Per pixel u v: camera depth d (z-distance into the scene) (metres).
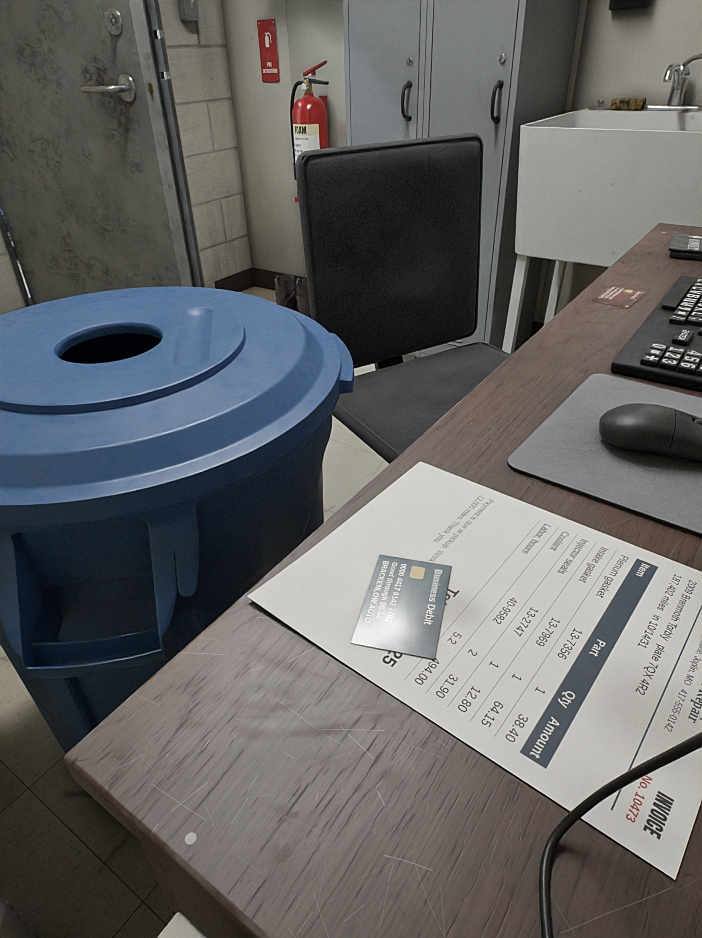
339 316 1.255
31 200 2.053
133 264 1.928
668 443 0.527
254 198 3.046
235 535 0.676
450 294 1.371
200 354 0.748
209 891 0.280
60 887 0.937
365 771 0.323
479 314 2.145
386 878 0.281
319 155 1.111
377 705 0.355
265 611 0.417
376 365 1.444
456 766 0.323
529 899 0.272
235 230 3.105
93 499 0.561
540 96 1.891
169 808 0.310
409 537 0.474
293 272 3.129
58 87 1.732
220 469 0.603
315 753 0.332
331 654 0.384
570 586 0.426
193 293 0.951
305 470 0.736
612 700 0.351
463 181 1.270
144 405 0.650
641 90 1.945
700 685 0.358
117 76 1.598
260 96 2.750
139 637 0.612
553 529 0.477
